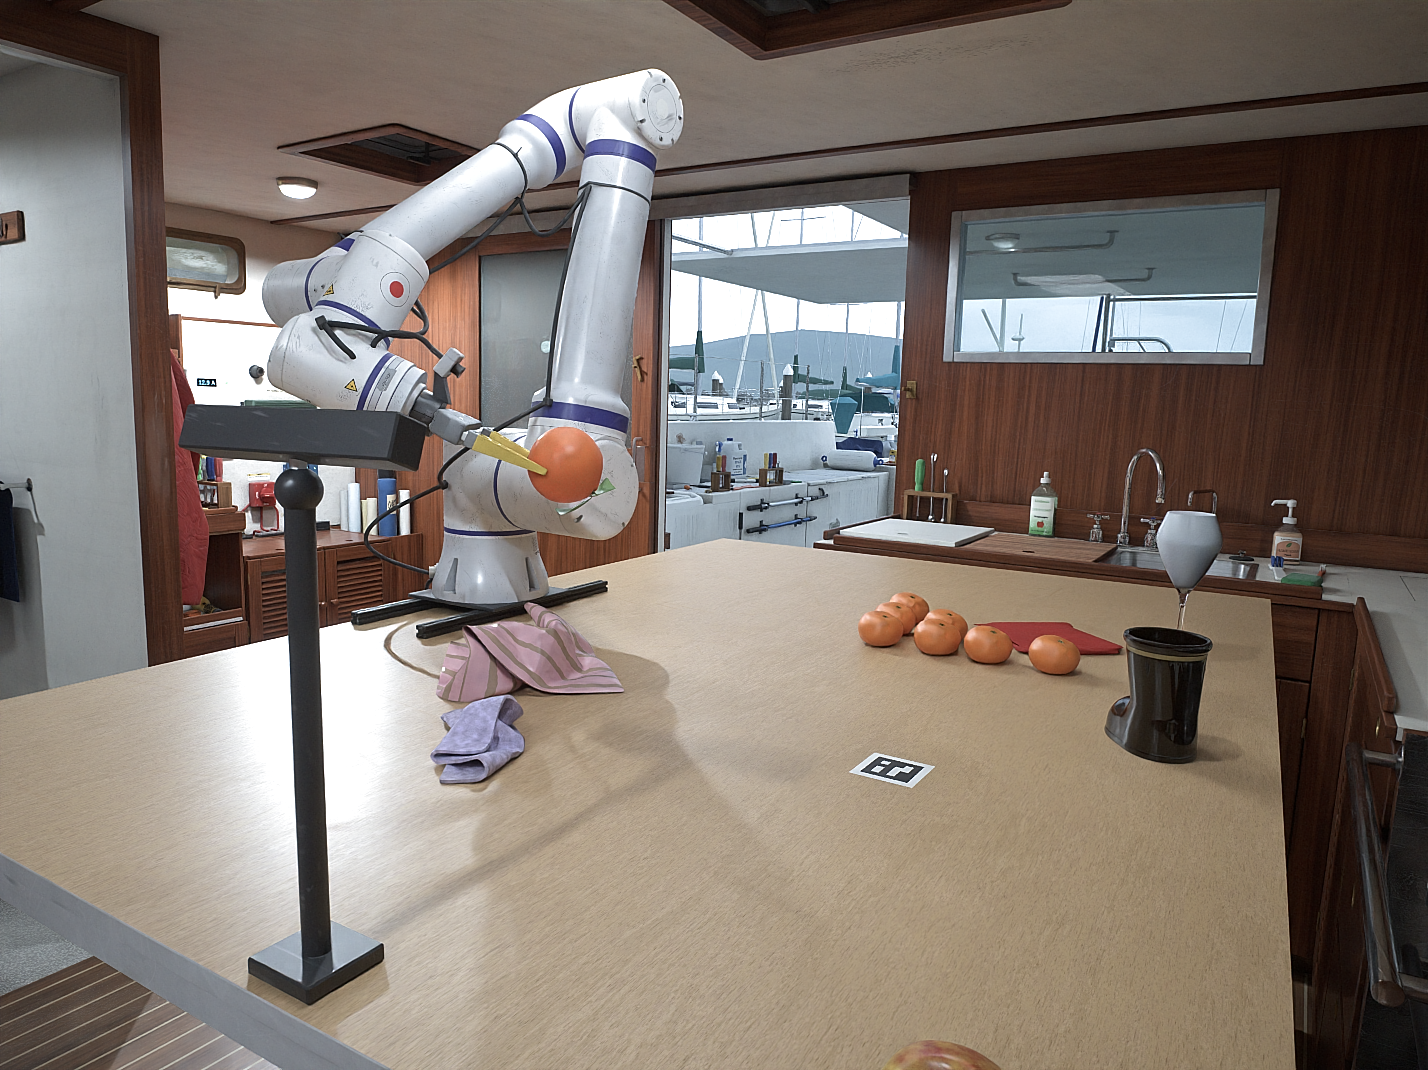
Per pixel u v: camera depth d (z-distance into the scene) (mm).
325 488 4615
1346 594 2109
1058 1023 571
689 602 1745
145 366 2090
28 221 2316
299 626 565
